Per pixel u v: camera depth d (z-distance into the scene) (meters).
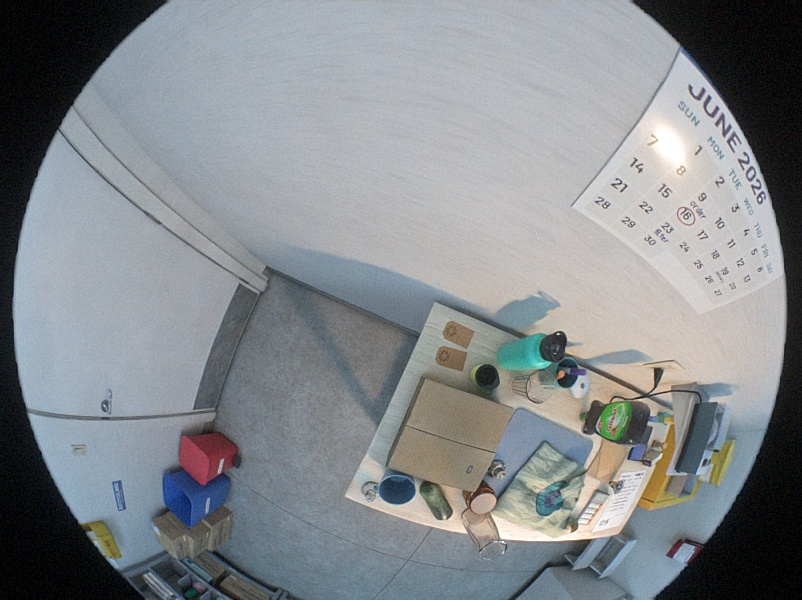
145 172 0.484
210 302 1.171
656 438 0.564
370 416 1.453
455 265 0.505
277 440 1.415
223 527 1.105
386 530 1.264
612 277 0.285
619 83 0.073
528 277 0.416
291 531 1.244
